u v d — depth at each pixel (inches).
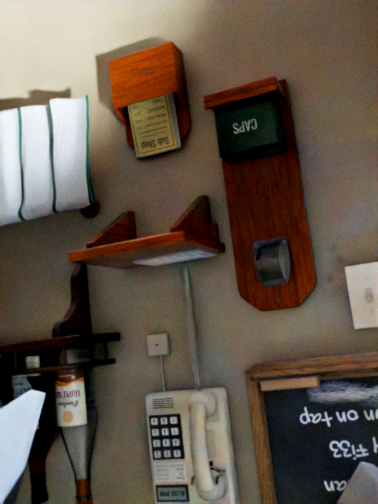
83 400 44.85
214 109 43.60
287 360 42.73
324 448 40.92
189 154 47.72
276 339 43.39
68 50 53.48
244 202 44.69
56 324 45.61
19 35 55.88
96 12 52.75
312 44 44.76
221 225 46.00
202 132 47.48
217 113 43.47
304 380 40.42
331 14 44.44
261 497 41.85
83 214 50.70
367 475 2.48
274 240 43.32
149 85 47.19
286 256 42.85
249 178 44.74
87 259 40.95
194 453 40.87
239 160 44.97
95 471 47.89
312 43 44.76
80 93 52.47
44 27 54.83
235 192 45.05
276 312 43.60
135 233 48.53
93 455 48.12
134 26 51.05
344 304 41.80
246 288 43.90
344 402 40.74
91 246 42.03
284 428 42.11
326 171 43.31
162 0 50.25
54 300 51.17
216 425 42.96
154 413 44.93
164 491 43.85
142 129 48.67
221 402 43.10
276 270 41.83
